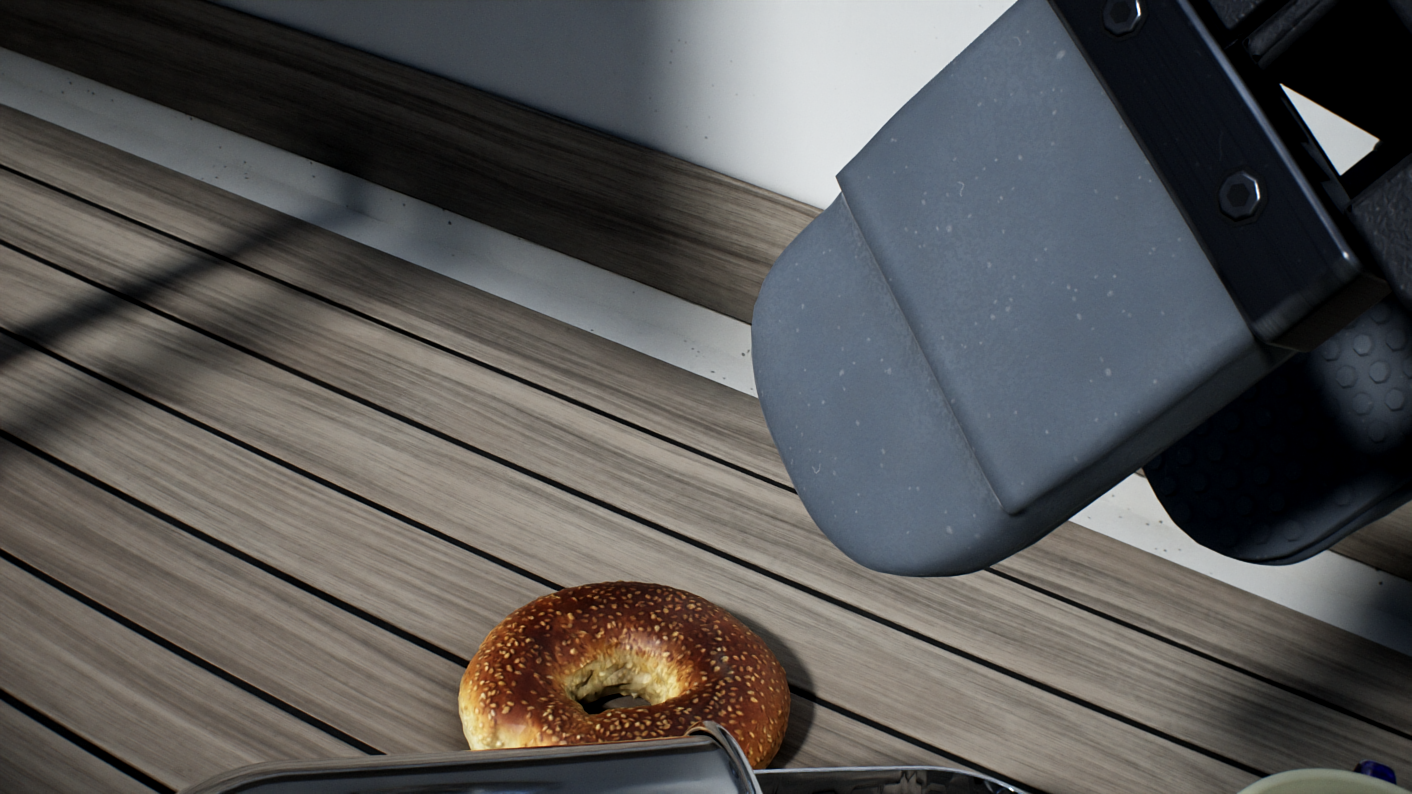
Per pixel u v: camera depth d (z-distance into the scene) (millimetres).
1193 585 664
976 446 150
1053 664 614
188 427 651
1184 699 608
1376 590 674
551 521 640
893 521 158
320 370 695
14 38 857
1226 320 133
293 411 670
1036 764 571
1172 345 136
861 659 603
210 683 544
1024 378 146
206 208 787
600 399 709
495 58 738
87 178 795
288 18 776
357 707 547
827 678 592
